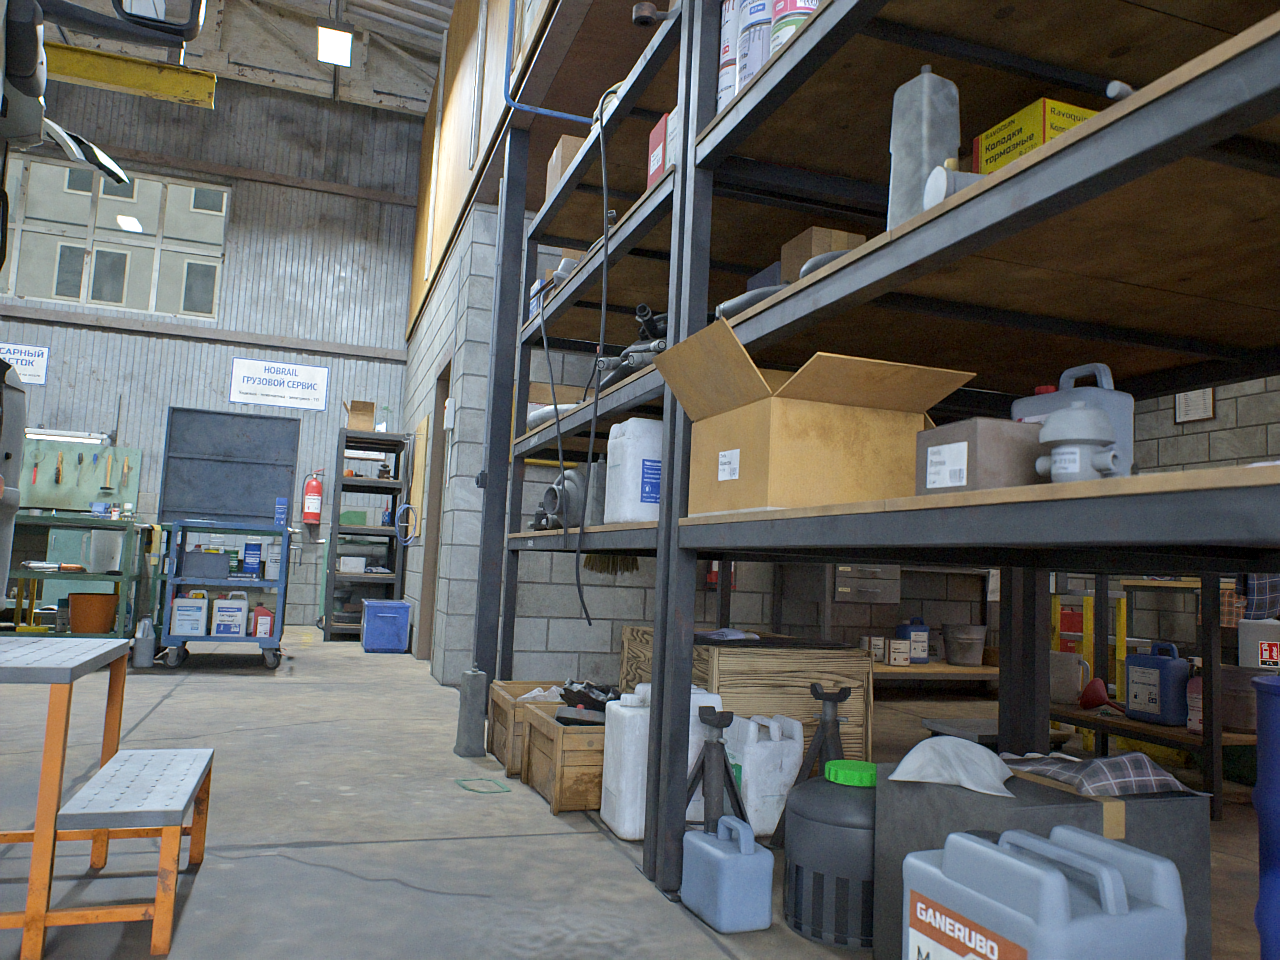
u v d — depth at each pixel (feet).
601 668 18.512
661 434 8.903
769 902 6.292
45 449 28.072
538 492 18.386
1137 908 3.796
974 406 8.118
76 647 6.419
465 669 17.660
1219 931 6.677
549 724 9.247
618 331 13.393
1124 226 4.336
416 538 24.049
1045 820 4.991
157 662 18.911
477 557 17.901
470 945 5.800
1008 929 3.758
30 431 26.726
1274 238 4.392
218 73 29.338
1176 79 3.118
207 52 29.153
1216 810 9.948
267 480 20.454
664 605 7.373
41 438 26.877
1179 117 3.112
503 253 14.986
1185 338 6.184
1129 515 3.177
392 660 21.349
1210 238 4.431
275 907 6.264
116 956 5.404
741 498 6.134
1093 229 4.390
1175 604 20.892
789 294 5.653
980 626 19.494
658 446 8.866
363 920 6.113
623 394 8.751
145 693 14.936
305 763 10.559
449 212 22.176
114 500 28.555
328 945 5.700
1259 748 5.126
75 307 28.752
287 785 9.531
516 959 5.629
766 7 6.787
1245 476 2.778
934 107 5.014
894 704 18.007
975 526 3.918
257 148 30.861
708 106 7.515
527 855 7.635
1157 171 3.754
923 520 4.258
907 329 6.297
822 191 7.796
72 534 26.228
